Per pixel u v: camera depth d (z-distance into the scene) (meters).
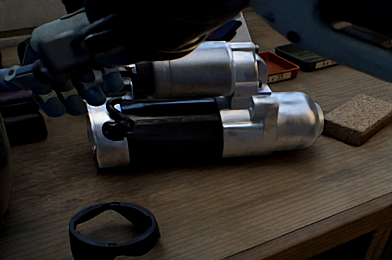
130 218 0.577
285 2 0.214
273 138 0.655
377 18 0.210
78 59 0.240
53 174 0.640
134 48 0.297
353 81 0.906
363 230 0.668
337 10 0.218
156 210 0.610
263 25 1.052
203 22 0.242
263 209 0.630
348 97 0.861
